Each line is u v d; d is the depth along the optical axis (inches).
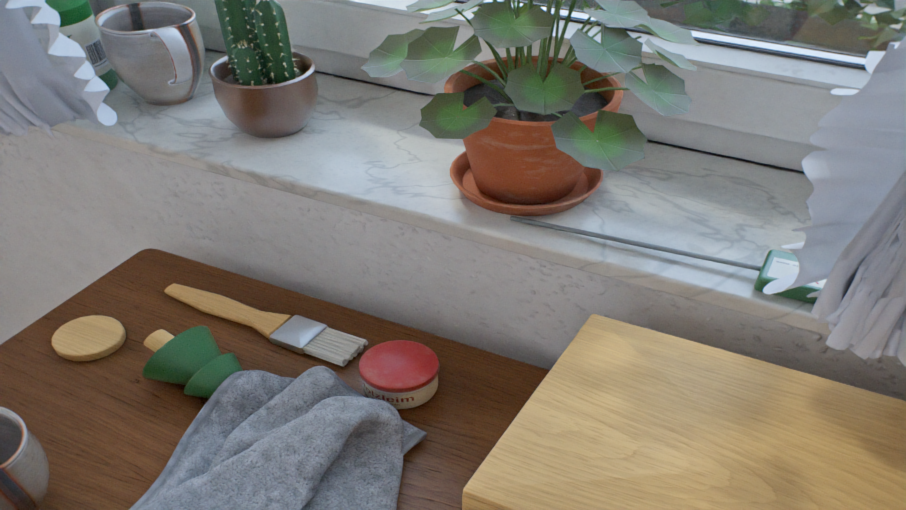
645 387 23.15
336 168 30.47
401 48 25.64
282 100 30.30
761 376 23.45
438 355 30.81
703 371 23.61
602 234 26.75
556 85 22.58
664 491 20.46
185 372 28.31
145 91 33.26
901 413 22.36
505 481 20.71
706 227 27.51
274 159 30.98
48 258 43.88
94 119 31.18
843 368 25.53
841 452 21.36
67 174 36.76
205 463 26.60
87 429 28.15
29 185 38.97
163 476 26.37
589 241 26.95
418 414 28.59
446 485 26.30
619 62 22.62
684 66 26.98
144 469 26.85
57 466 26.96
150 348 29.34
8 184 39.77
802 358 25.96
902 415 22.31
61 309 32.91
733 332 26.41
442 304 31.95
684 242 26.88
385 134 32.38
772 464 21.07
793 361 26.22
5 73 28.50
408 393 28.00
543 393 22.99
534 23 22.35
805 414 22.35
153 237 37.59
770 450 21.42
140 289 33.84
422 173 30.18
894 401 22.70
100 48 33.86
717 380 23.34
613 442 21.65
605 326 25.09
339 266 33.02
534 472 20.92
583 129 23.35
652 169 30.31
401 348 28.99
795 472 20.88
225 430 27.60
